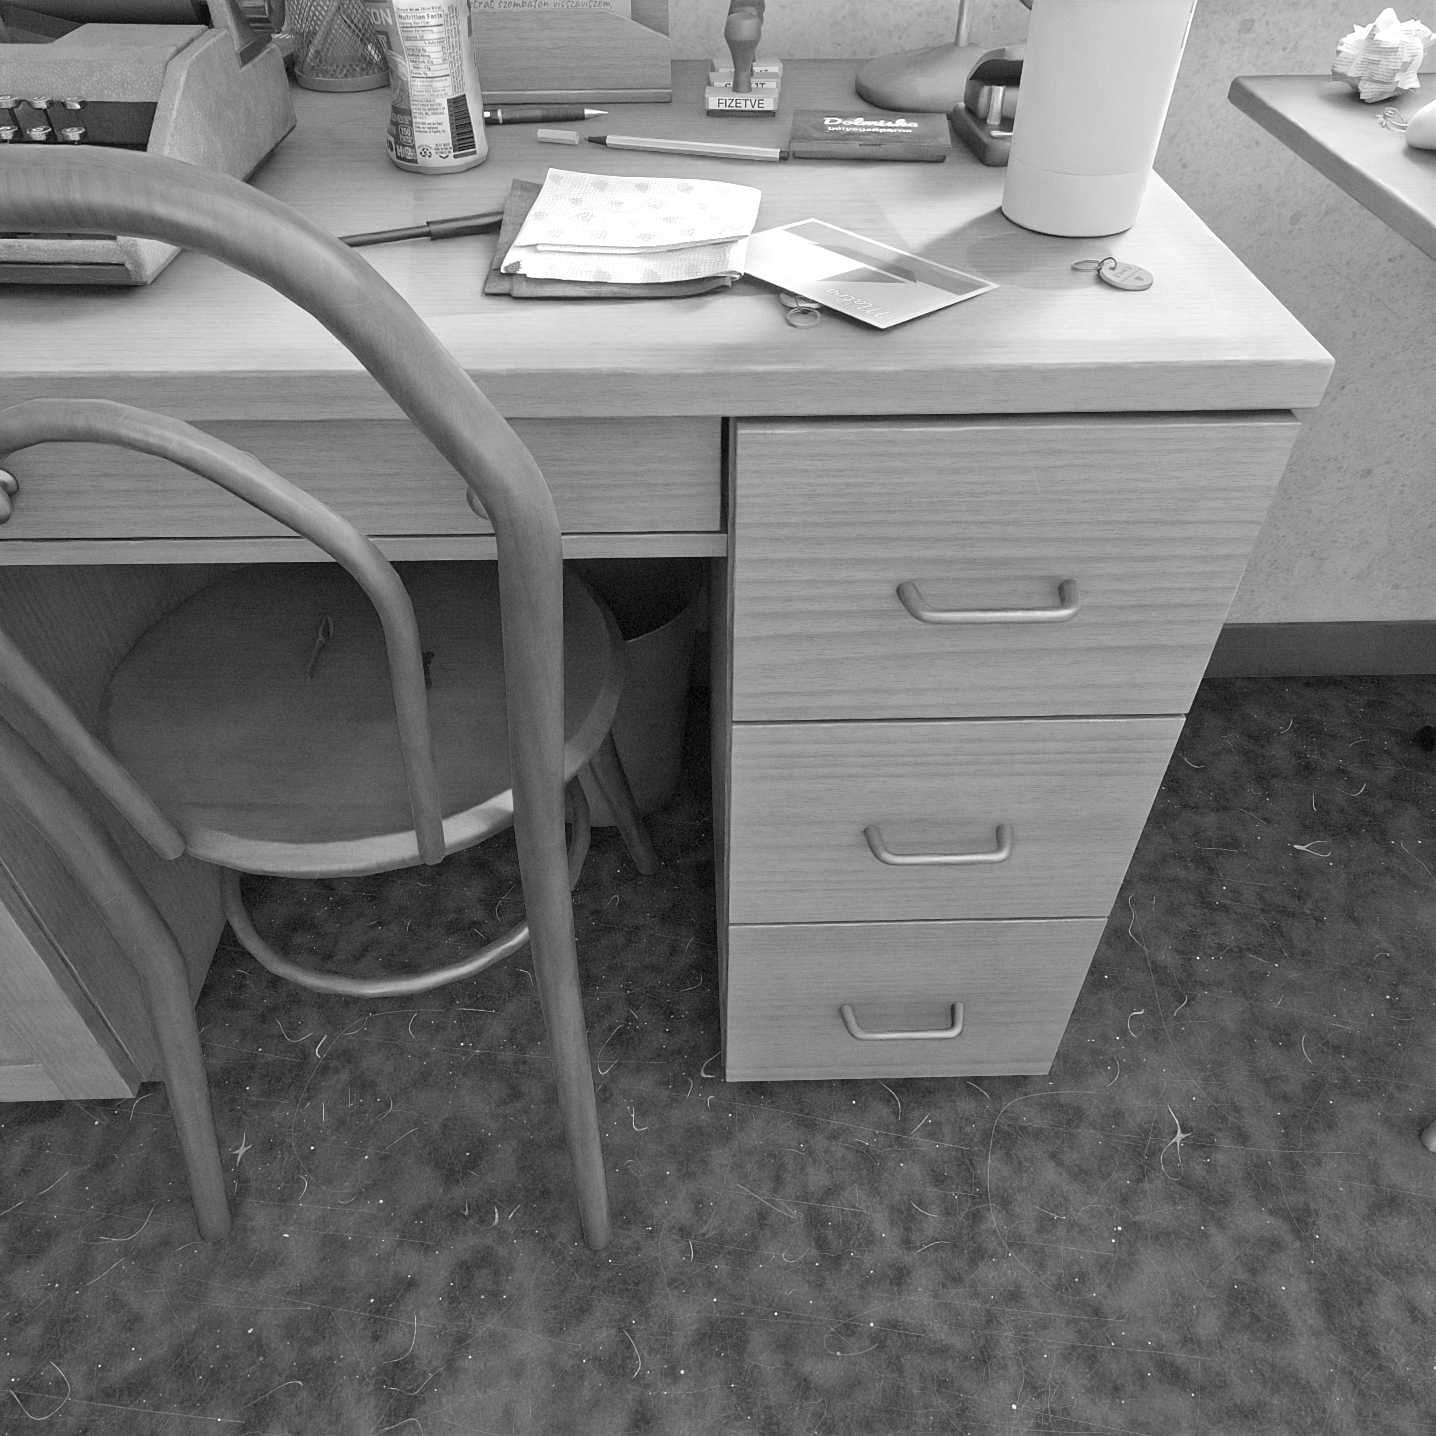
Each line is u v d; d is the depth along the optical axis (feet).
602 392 1.896
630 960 3.993
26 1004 3.031
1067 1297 3.173
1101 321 2.008
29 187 1.290
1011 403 1.932
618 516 2.135
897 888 2.803
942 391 1.913
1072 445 1.975
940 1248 3.269
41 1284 3.196
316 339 1.946
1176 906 4.176
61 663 2.998
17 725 2.800
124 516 2.106
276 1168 3.439
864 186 2.531
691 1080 3.654
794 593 2.176
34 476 2.045
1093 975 3.953
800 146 2.645
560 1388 3.002
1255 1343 3.090
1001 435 1.958
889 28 3.364
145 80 2.170
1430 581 4.818
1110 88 2.101
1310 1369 3.045
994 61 2.594
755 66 3.103
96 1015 3.163
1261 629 4.940
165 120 2.111
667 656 3.935
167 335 1.954
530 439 2.021
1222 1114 3.576
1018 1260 3.245
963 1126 3.542
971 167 2.627
